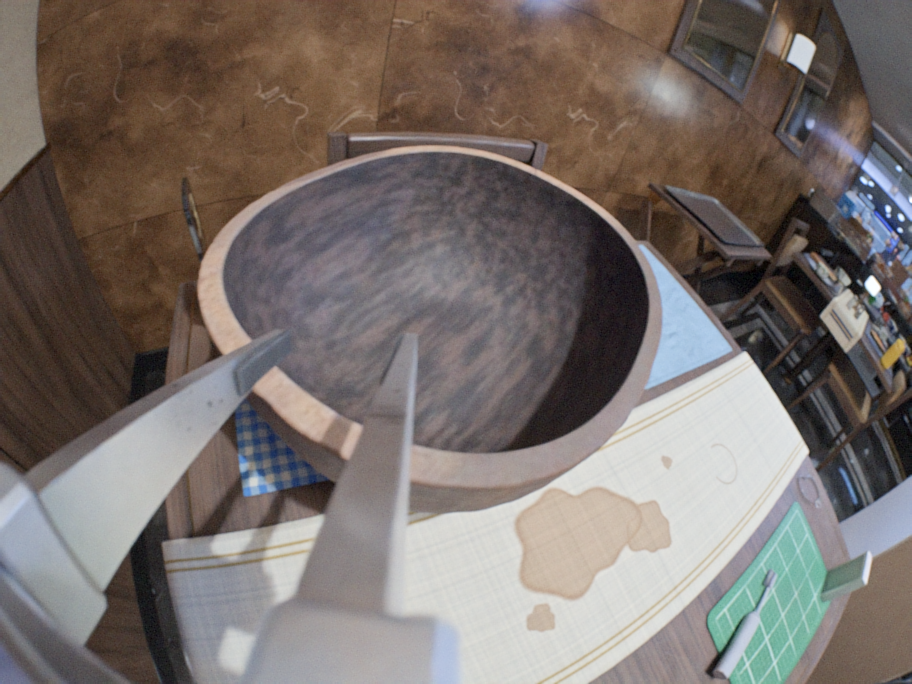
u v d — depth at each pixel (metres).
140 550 0.669
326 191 0.324
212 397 0.068
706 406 0.459
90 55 0.299
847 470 1.429
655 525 0.333
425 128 0.867
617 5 0.662
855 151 1.687
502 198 0.421
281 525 0.271
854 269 2.133
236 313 0.230
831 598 0.238
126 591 0.510
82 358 0.623
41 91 0.257
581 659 0.235
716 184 1.463
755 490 0.378
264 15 0.476
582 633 0.253
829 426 1.661
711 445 0.416
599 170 1.183
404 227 0.427
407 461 0.058
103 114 0.434
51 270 0.481
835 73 0.860
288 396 0.156
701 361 0.521
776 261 1.552
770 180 1.597
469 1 0.605
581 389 0.316
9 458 0.266
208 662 0.170
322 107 0.718
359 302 0.401
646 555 0.309
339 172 0.322
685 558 0.309
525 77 0.822
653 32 0.749
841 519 1.168
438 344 0.406
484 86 0.815
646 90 0.939
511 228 0.436
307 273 0.347
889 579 0.289
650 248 0.729
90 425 0.613
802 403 1.728
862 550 0.468
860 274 2.069
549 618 0.261
